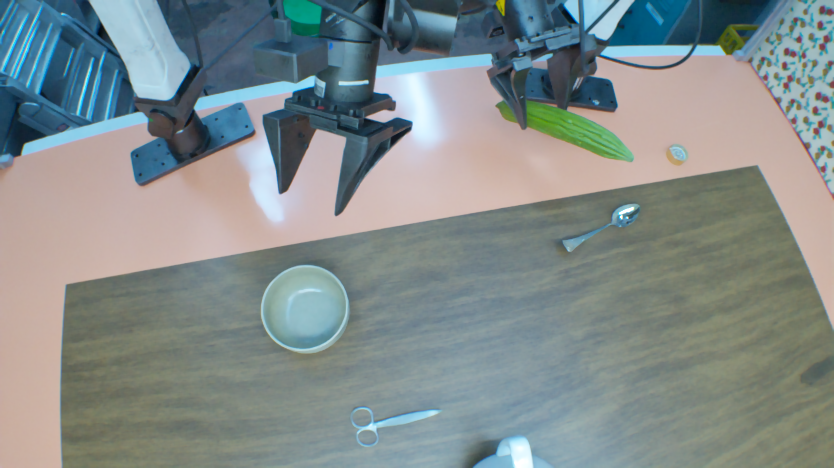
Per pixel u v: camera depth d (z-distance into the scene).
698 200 0.595
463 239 0.563
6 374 0.468
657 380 0.485
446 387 0.485
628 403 0.474
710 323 0.514
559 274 0.544
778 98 0.695
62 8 1.491
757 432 0.449
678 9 1.344
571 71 0.459
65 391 0.465
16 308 0.509
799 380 0.475
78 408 0.458
